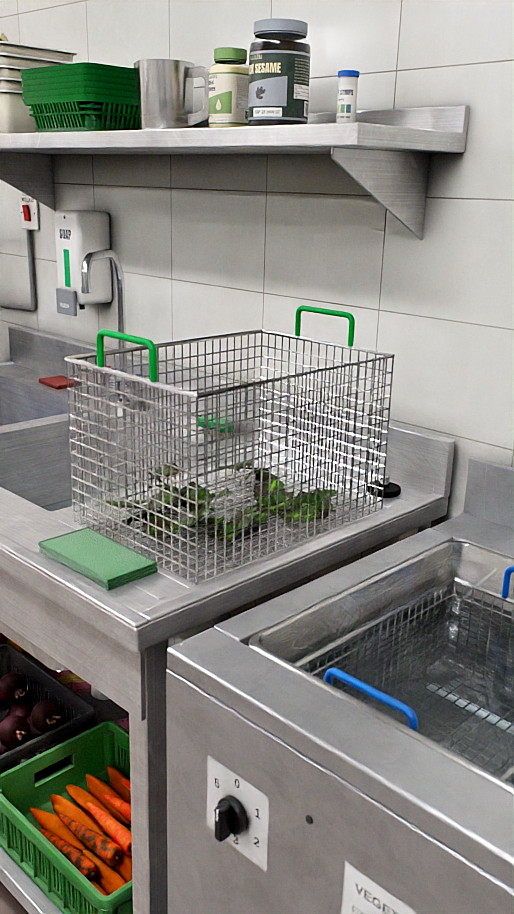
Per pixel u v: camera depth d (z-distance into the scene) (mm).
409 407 1560
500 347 1405
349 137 1196
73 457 1960
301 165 1624
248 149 1444
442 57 1375
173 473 1396
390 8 1424
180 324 1975
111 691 1155
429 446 1498
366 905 862
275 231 1706
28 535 1301
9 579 1306
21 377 2317
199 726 1009
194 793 1046
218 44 1712
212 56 1730
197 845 1065
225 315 1860
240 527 1298
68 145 1670
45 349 2344
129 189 2005
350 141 1197
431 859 785
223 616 2078
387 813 814
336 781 856
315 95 1568
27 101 1803
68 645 1215
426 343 1506
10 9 2194
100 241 2066
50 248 2294
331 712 909
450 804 781
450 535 1382
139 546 1272
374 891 849
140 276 2044
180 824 1084
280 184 1671
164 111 1594
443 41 1369
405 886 817
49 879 1489
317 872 907
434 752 851
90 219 2032
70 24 2034
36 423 1891
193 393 1071
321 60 1543
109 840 1532
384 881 836
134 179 1985
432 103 1404
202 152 1671
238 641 1045
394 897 830
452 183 1407
